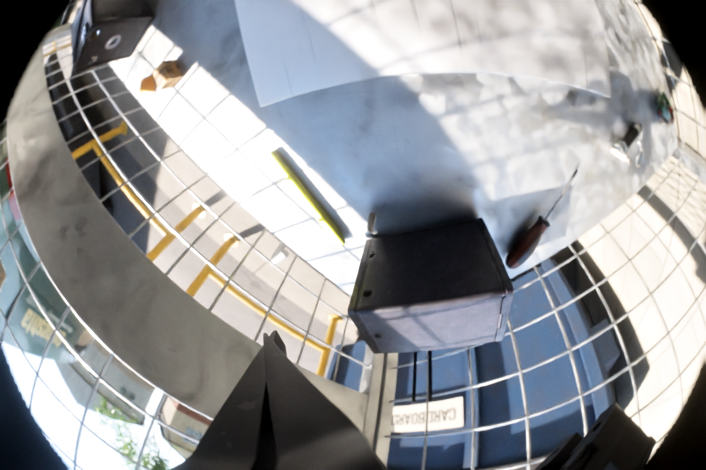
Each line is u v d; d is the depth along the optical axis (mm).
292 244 298
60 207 86
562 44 92
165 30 128
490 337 176
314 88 171
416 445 789
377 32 134
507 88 147
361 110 187
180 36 138
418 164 210
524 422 544
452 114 175
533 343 799
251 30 137
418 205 236
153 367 121
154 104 192
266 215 276
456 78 154
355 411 247
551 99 137
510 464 423
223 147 226
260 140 217
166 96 186
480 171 201
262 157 229
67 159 95
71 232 95
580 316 652
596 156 150
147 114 965
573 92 123
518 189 202
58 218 82
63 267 79
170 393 119
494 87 150
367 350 351
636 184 140
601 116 122
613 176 153
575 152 158
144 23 104
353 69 157
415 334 188
